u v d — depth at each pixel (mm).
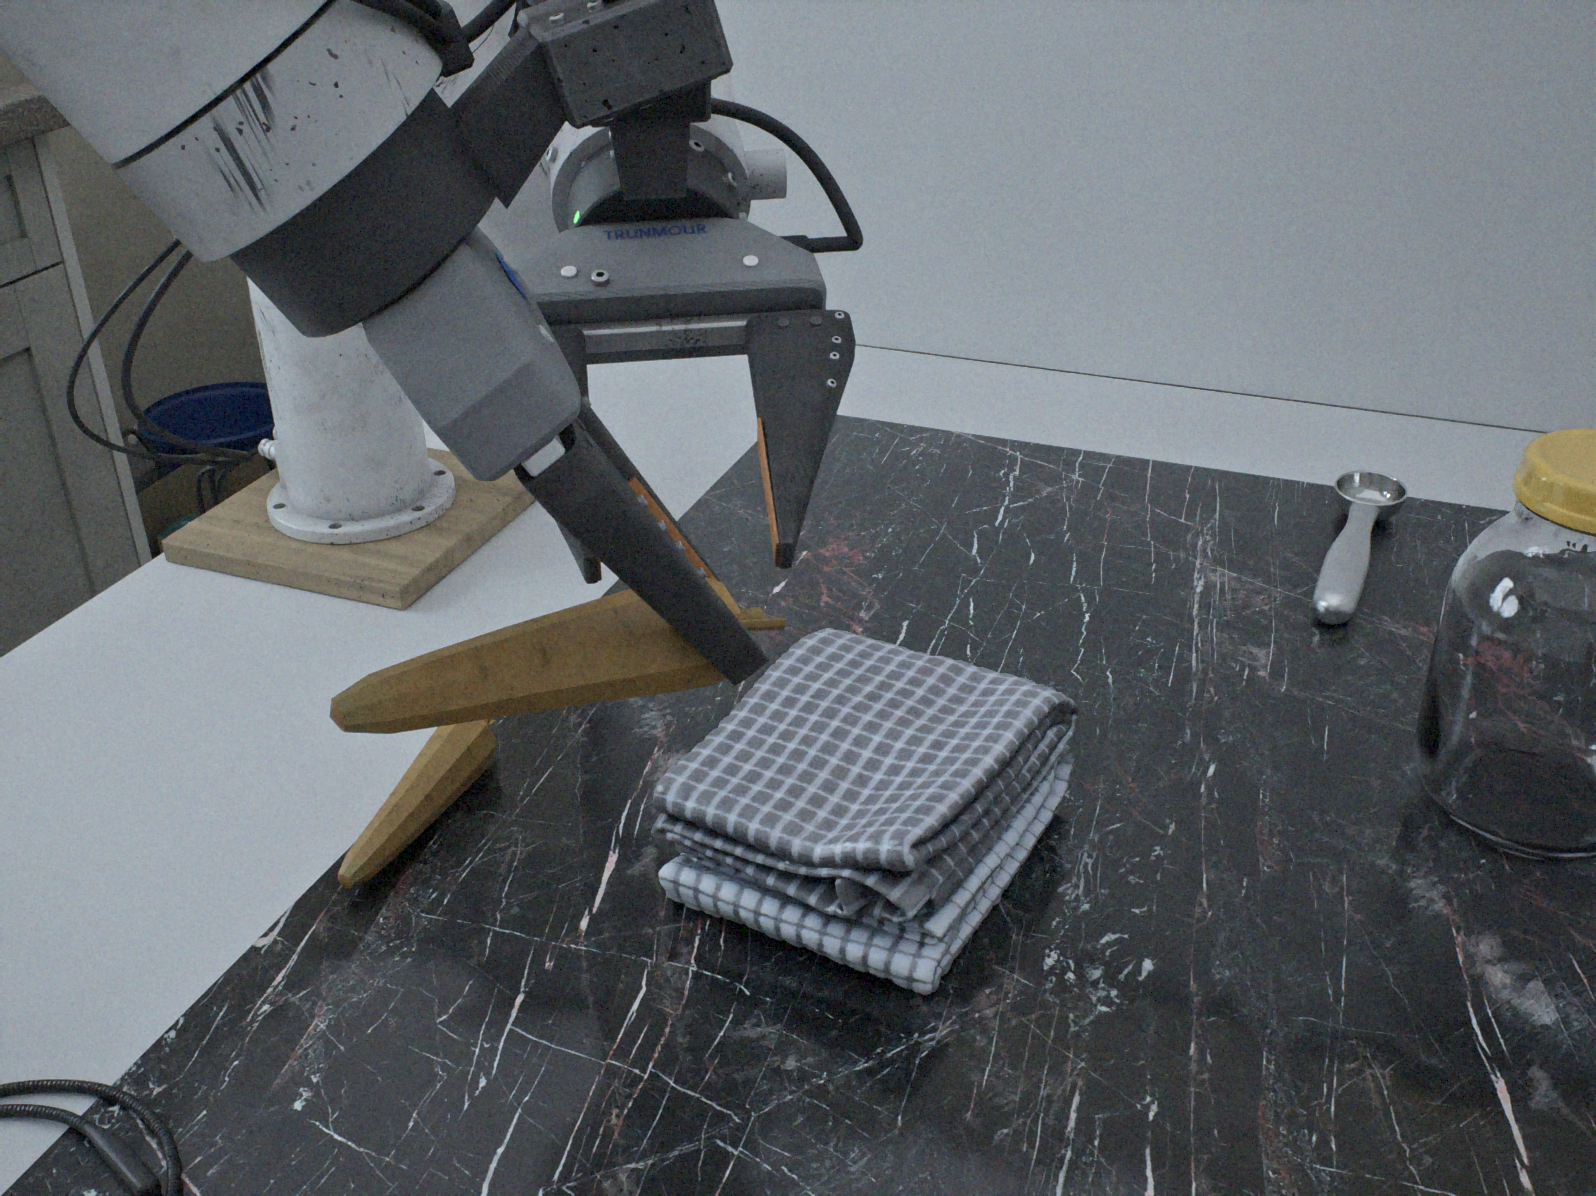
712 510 1105
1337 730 862
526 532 1083
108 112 337
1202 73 1170
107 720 891
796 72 1287
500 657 422
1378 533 1059
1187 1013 680
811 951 717
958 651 938
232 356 2734
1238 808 803
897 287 1342
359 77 345
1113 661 926
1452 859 766
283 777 842
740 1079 652
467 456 365
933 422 1234
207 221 352
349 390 1002
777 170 602
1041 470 1152
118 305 906
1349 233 1184
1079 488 1125
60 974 714
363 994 698
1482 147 1123
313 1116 639
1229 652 932
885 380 1310
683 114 536
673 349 562
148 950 727
